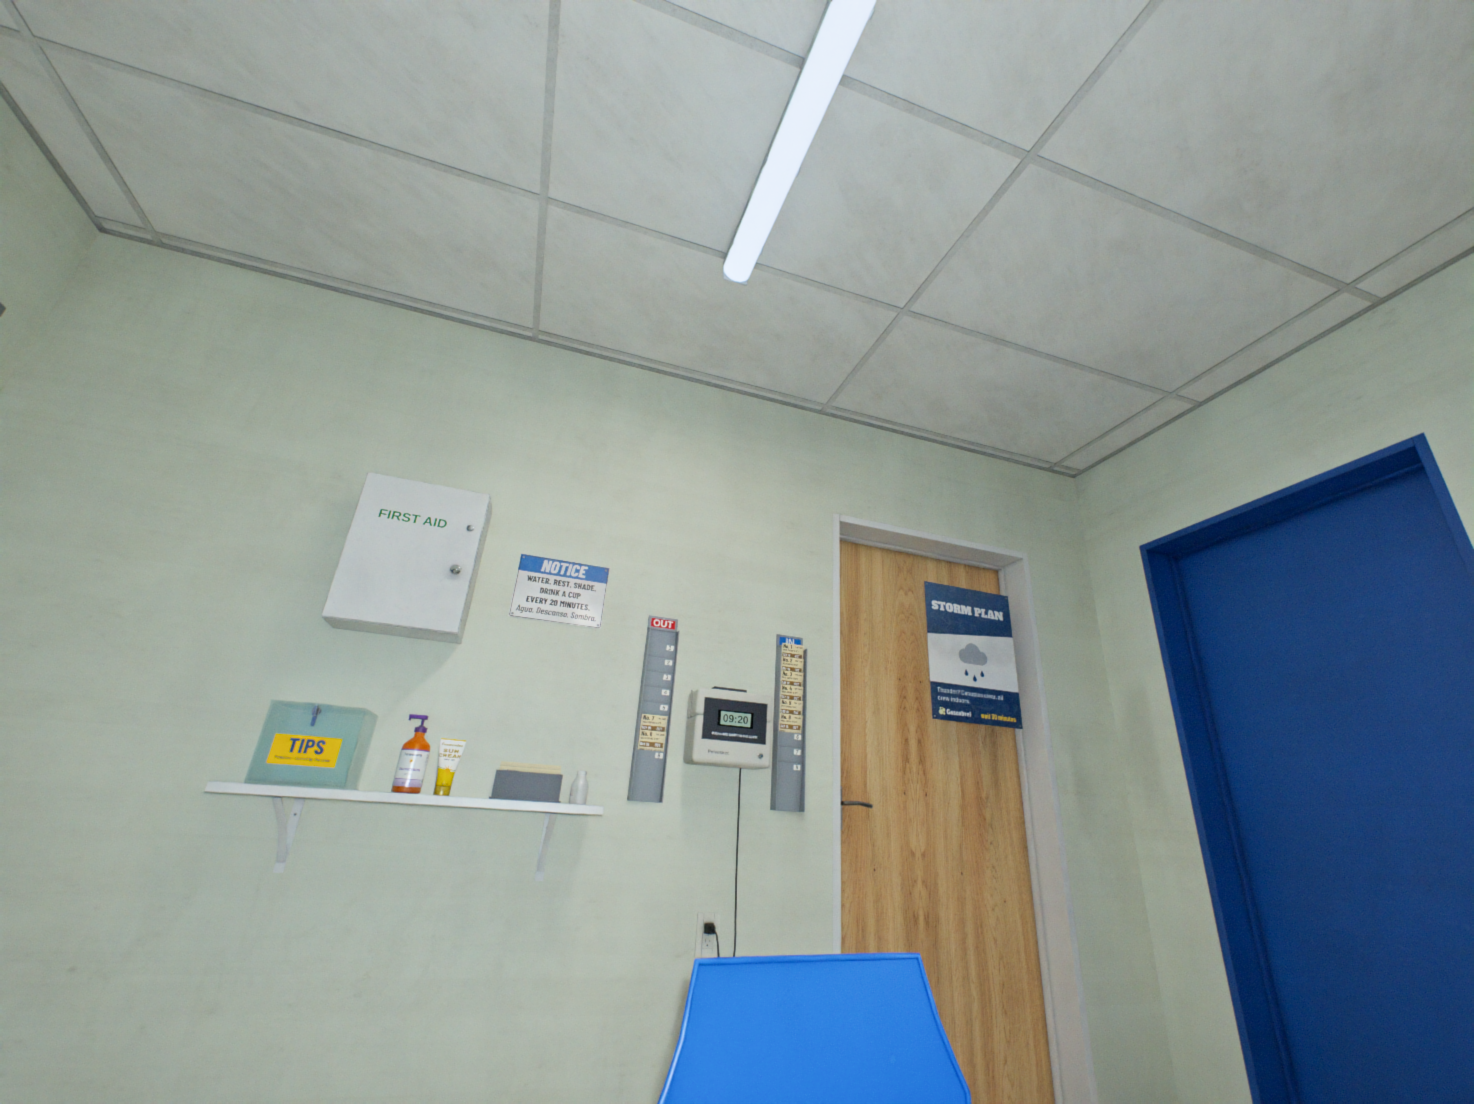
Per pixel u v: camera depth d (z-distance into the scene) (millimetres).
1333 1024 1982
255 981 1578
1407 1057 1814
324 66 1581
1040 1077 2251
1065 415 2721
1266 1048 2065
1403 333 1995
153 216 2036
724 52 1499
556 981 1773
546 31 1480
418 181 1863
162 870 1596
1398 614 2009
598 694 2084
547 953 1790
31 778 1580
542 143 1728
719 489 2508
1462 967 1744
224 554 1886
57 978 1473
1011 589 2922
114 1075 1448
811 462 2699
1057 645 2771
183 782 1670
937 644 2571
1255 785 2308
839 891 2105
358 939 1670
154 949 1542
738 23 1442
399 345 2296
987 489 2970
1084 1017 2217
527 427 2341
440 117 1683
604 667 2121
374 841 1755
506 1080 1664
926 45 1460
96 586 1760
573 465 2345
